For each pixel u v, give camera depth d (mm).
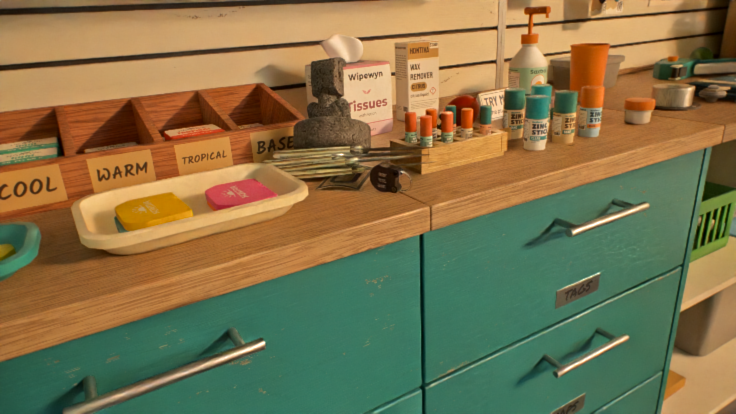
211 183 646
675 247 928
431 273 634
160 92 876
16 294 434
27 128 750
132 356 469
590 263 805
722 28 1686
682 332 1448
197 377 509
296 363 567
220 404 532
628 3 1419
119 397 428
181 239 509
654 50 1537
